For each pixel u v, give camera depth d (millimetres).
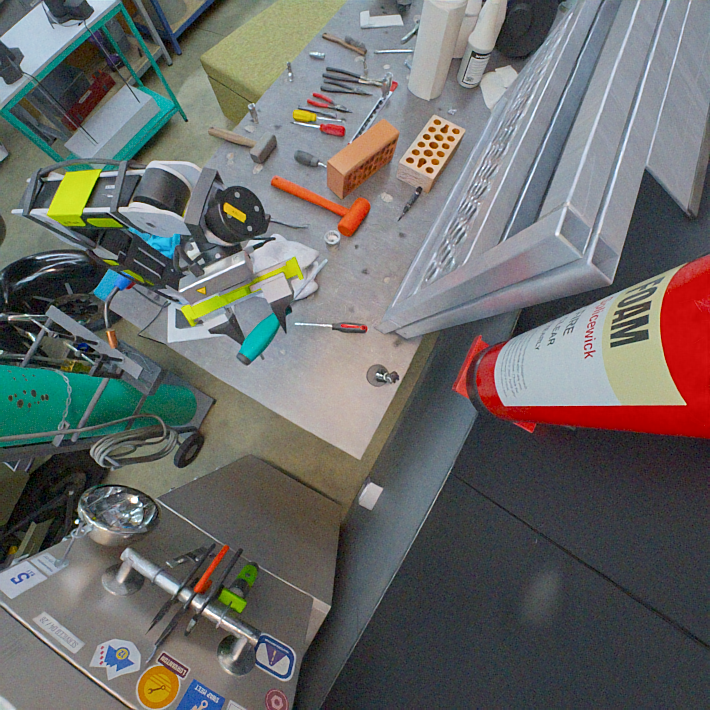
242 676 395
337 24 1001
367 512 1133
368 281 819
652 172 268
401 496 847
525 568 289
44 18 1232
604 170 248
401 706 335
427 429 966
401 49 970
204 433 1630
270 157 891
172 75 2081
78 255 1233
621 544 210
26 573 358
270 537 828
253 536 787
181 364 1694
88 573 415
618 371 163
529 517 326
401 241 839
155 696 313
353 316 803
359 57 968
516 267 295
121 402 1013
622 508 224
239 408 1653
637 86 280
